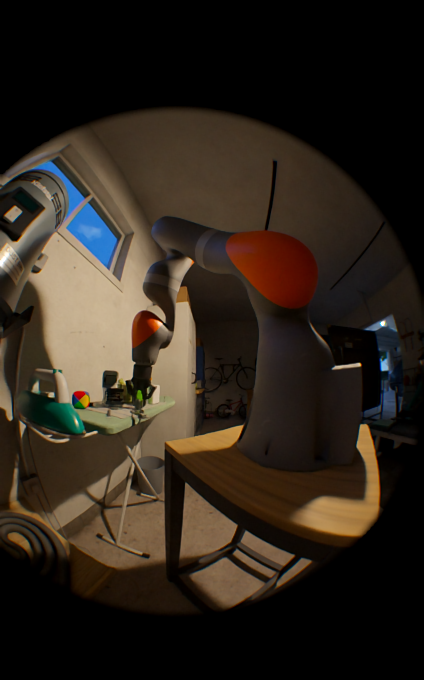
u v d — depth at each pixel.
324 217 0.660
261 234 0.189
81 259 0.636
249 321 4.522
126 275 1.106
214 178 0.754
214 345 4.709
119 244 1.100
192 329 1.706
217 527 0.560
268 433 0.187
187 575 0.193
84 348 0.749
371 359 1.064
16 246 0.128
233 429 0.373
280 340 0.222
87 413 0.403
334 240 0.900
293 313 0.251
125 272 1.086
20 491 0.223
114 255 1.066
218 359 4.270
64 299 0.584
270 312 0.282
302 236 1.180
